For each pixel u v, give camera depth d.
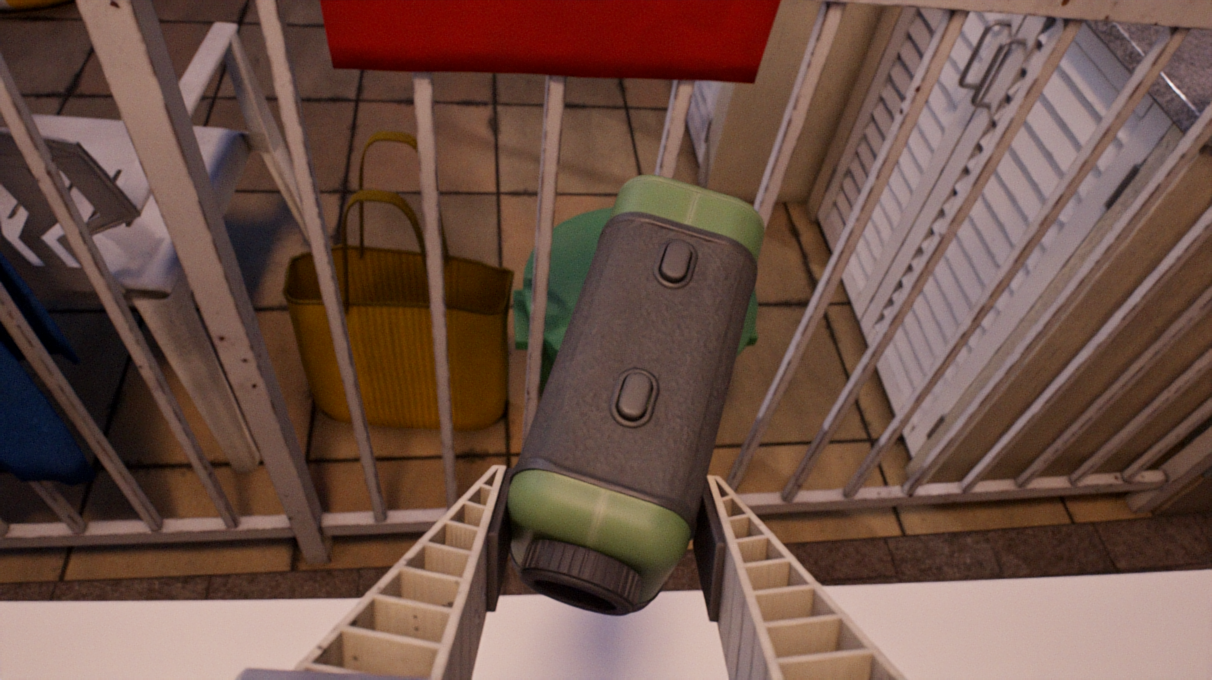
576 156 2.126
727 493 0.181
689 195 0.203
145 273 1.164
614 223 0.200
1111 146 1.086
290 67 0.658
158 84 0.640
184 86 1.113
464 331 1.320
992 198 1.340
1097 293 1.124
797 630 0.130
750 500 1.393
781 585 0.152
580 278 1.232
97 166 0.876
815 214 2.038
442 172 2.026
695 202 0.202
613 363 0.178
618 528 0.162
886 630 0.538
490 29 0.643
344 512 1.294
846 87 1.841
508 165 2.071
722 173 2.003
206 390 1.293
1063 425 1.425
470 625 0.140
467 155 2.078
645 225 0.197
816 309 0.985
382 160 2.029
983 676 0.525
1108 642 0.550
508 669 0.495
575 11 0.637
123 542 1.247
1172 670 0.541
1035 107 1.234
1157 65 0.750
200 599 1.300
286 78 0.663
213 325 0.869
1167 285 1.129
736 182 2.032
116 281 1.116
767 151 1.964
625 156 2.149
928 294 1.538
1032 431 1.428
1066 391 1.331
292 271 1.310
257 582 1.329
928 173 1.524
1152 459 1.446
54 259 1.053
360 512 1.297
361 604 0.128
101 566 1.312
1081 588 0.574
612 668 0.503
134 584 1.302
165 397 0.978
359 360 1.374
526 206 1.981
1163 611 0.569
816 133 1.937
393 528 1.305
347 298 1.243
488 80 2.298
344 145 2.049
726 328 0.187
